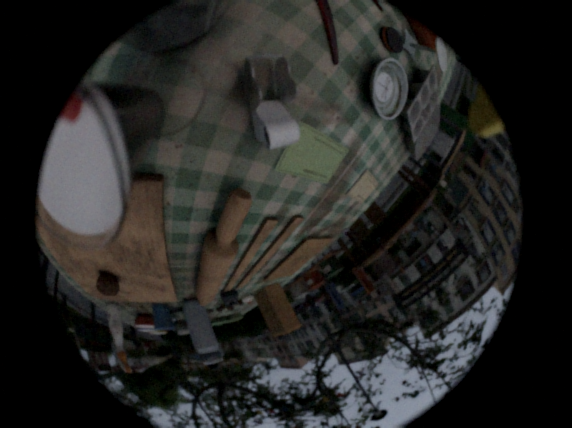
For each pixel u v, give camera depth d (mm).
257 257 318
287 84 82
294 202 232
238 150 134
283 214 243
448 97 868
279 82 89
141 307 287
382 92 118
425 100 117
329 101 125
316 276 1923
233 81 82
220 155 130
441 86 109
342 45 69
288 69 70
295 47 69
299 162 176
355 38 59
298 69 89
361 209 380
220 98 89
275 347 27409
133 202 97
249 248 264
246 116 111
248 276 360
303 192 224
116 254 118
